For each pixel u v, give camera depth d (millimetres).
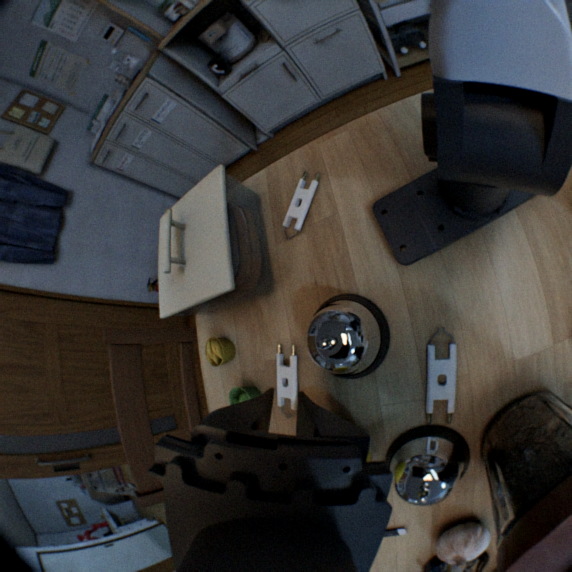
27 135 566
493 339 155
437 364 171
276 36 709
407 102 225
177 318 1422
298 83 980
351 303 208
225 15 633
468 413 152
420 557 115
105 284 1030
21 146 541
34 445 383
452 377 162
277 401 244
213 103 1091
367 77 972
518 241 153
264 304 283
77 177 942
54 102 718
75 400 690
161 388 1153
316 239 260
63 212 852
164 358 1247
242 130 1297
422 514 140
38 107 614
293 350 246
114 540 885
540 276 138
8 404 354
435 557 106
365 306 210
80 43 514
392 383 194
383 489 54
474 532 87
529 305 141
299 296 260
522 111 54
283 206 293
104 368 899
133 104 805
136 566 636
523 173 70
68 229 874
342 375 207
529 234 148
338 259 243
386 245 219
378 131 240
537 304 137
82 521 1190
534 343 133
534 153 59
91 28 474
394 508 157
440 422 163
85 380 781
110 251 1100
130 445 324
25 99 501
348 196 248
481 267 170
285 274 274
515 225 156
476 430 144
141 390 395
